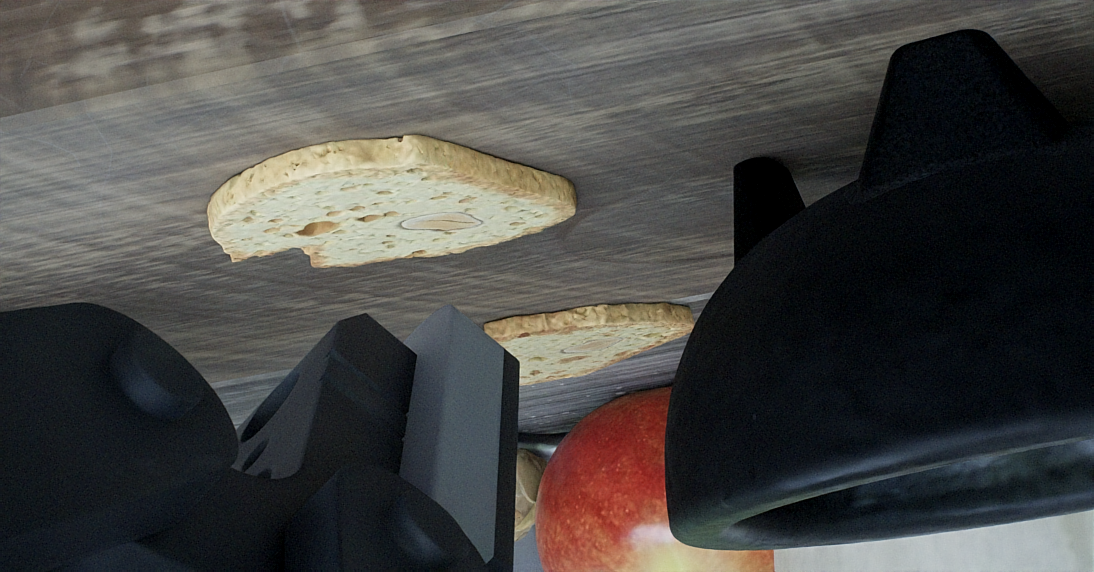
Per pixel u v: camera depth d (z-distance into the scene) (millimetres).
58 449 96
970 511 376
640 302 448
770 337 292
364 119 300
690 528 312
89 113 280
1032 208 278
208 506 113
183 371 108
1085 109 347
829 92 318
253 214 323
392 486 120
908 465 273
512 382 152
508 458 140
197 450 106
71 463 96
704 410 303
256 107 288
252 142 303
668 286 437
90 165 303
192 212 334
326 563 109
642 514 514
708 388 303
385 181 315
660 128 324
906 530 374
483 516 129
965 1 285
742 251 337
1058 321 268
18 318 102
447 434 135
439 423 136
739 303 304
